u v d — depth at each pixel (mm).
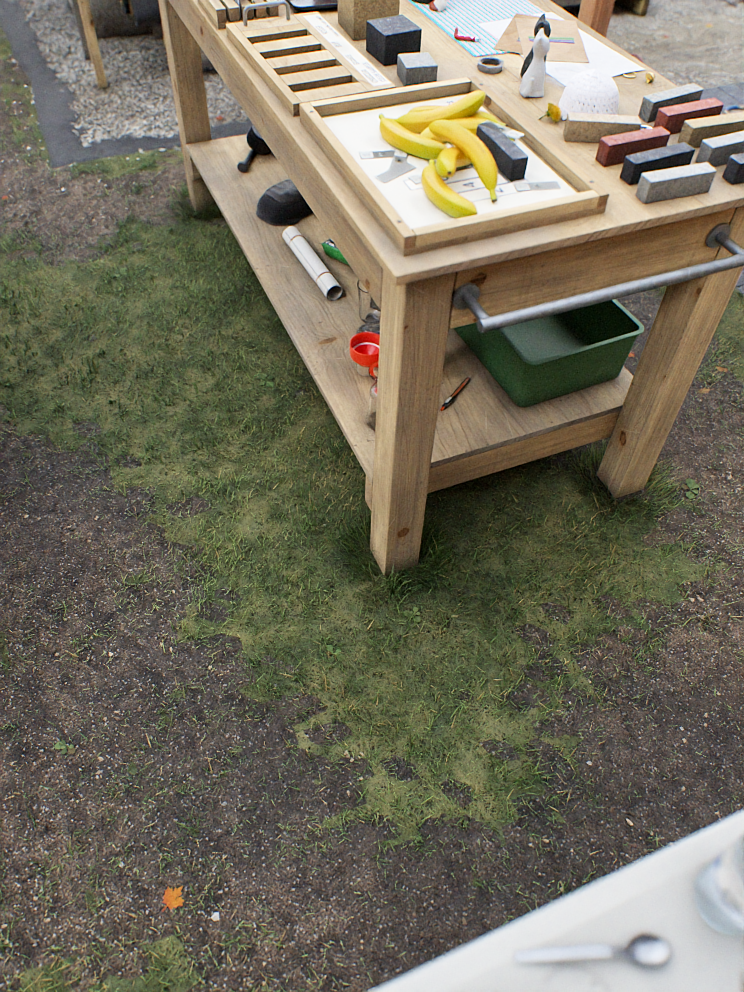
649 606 1810
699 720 1637
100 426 2122
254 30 1656
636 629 1770
